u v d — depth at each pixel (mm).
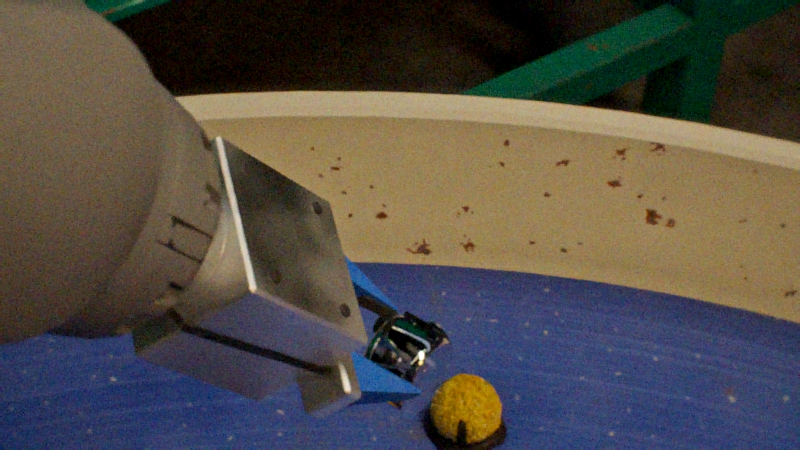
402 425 894
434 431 882
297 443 882
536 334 956
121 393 911
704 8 1802
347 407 905
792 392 916
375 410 903
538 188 972
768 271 960
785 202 932
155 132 382
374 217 995
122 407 902
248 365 543
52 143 338
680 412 903
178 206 445
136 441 881
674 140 936
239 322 509
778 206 935
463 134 959
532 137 954
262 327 517
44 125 335
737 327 961
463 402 862
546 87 1696
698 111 1952
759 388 919
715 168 936
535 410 904
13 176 330
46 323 373
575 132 947
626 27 1796
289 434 887
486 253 1002
